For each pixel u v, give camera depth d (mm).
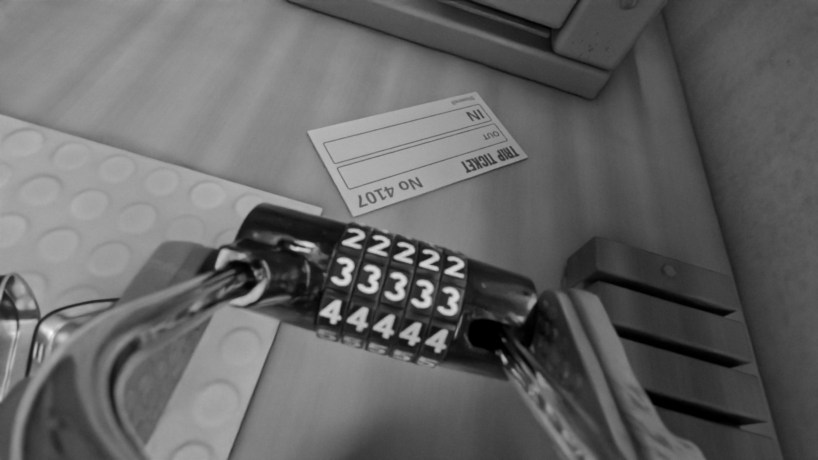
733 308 241
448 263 97
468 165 306
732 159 349
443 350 93
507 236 283
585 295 92
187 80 293
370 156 291
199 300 58
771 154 315
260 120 289
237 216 242
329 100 313
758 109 338
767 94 333
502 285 97
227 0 347
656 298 233
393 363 223
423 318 91
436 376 224
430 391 220
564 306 89
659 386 205
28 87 263
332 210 264
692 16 459
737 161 343
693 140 387
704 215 337
